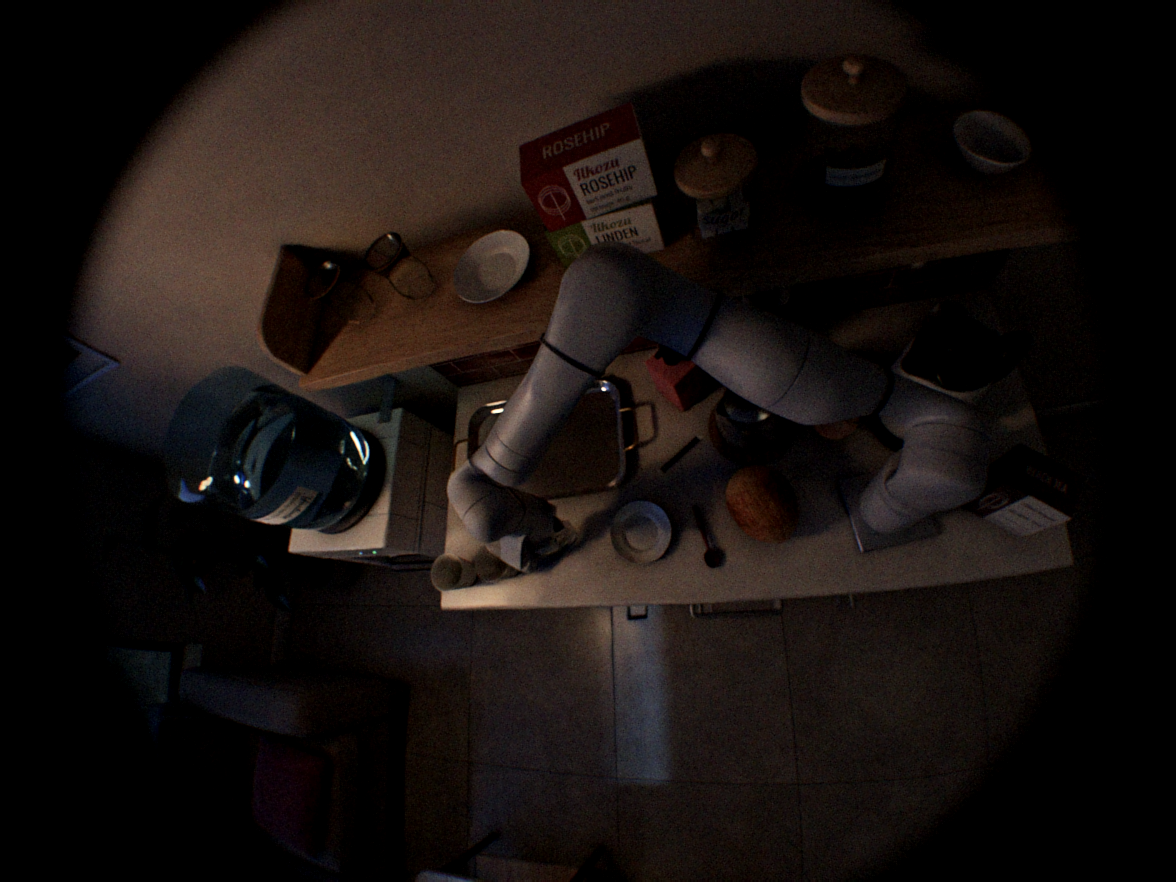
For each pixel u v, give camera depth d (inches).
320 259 28.95
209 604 73.20
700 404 36.80
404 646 77.59
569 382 18.18
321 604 86.45
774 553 31.43
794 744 54.91
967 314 30.60
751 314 18.03
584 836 58.79
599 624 68.25
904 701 52.35
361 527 40.09
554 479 38.76
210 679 60.35
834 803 50.97
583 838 58.73
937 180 18.57
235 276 29.71
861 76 15.17
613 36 17.49
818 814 51.11
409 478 42.76
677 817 56.18
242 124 19.63
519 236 24.81
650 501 35.54
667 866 54.30
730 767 56.37
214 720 59.16
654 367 33.61
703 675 61.36
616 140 17.41
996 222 17.08
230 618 76.34
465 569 35.79
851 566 29.53
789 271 19.56
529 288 24.16
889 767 50.33
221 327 35.07
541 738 65.31
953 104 19.17
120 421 51.40
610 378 40.36
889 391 17.90
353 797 56.86
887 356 33.12
